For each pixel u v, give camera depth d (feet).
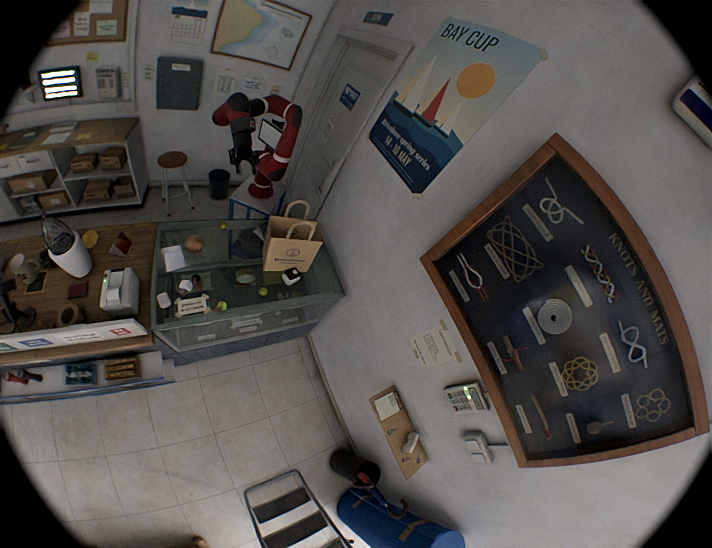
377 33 2.518
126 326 1.598
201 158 6.051
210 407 3.840
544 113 1.216
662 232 0.646
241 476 3.257
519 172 1.404
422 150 2.377
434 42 1.819
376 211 3.217
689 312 0.469
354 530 2.847
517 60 1.202
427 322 2.658
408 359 2.986
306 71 4.904
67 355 1.119
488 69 1.463
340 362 4.730
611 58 0.540
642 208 0.757
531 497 1.331
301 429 4.637
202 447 3.212
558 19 0.696
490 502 1.758
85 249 1.547
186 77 3.368
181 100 3.829
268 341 4.832
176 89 3.478
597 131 0.904
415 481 2.997
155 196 5.607
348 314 4.194
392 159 2.790
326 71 4.190
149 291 2.229
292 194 7.091
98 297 1.697
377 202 3.175
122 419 2.448
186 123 4.693
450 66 1.775
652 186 0.654
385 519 2.634
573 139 1.090
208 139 5.606
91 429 1.820
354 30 2.900
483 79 1.547
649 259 0.683
